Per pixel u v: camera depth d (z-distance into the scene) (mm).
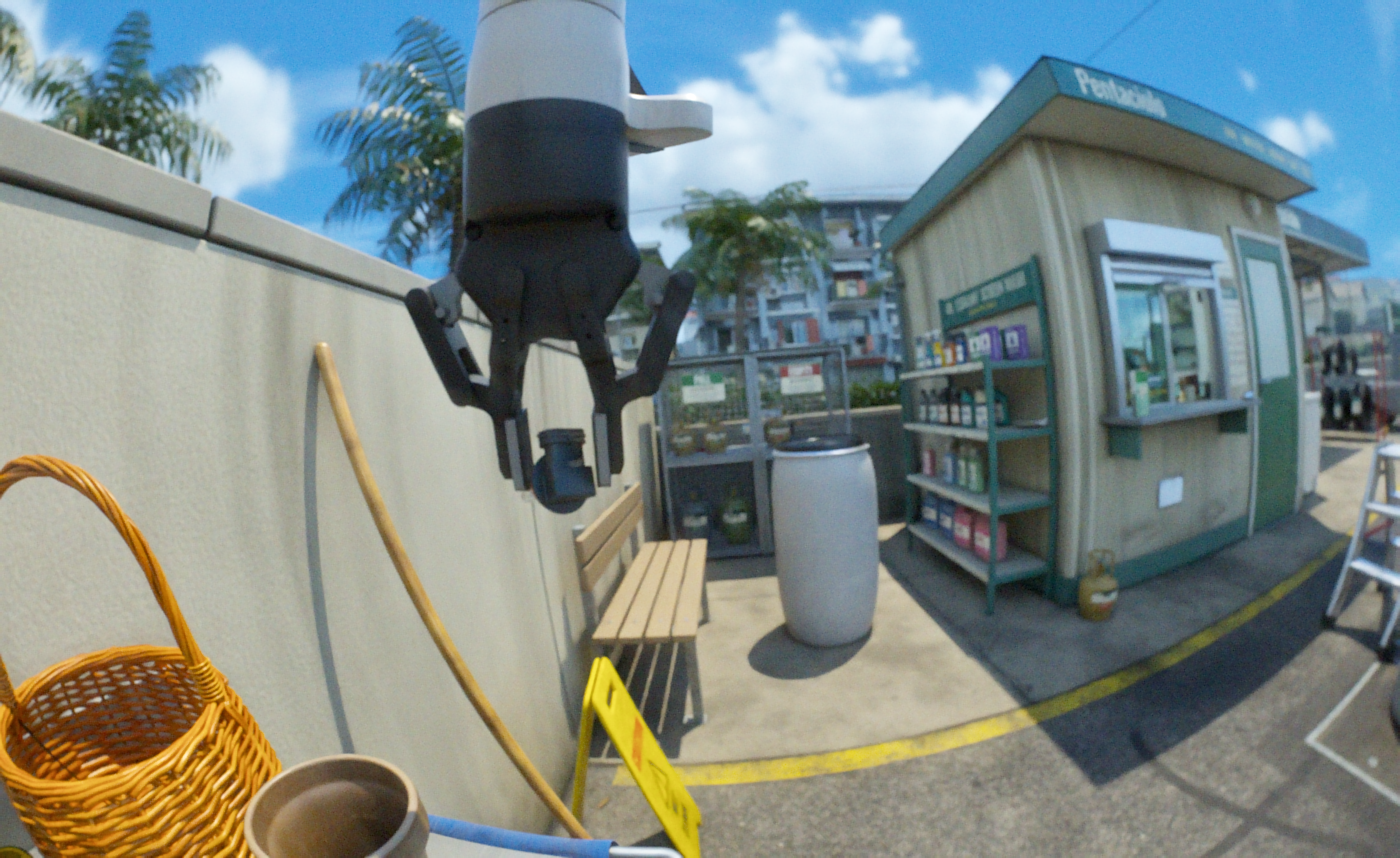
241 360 440
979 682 1560
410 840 157
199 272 362
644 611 1714
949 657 1798
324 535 572
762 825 1058
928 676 1692
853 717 1524
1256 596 1295
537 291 202
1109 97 1445
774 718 1592
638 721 1049
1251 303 1847
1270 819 347
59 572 153
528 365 1490
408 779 199
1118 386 1835
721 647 2216
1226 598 1418
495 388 209
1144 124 1541
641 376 218
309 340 573
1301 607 1012
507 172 164
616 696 992
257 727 210
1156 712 1008
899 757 1256
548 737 1218
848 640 2098
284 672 430
